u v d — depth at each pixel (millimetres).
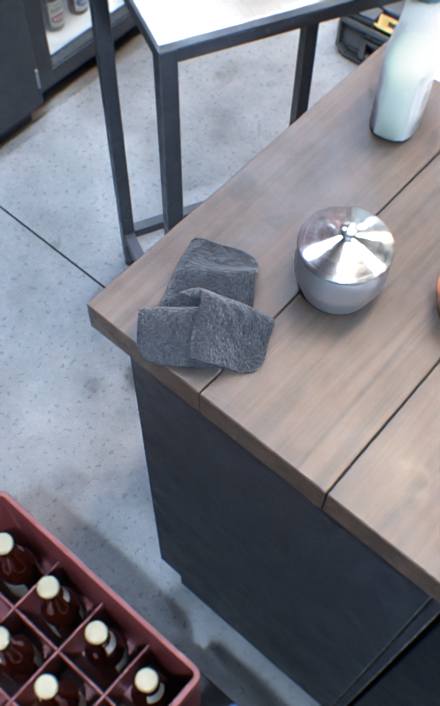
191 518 1335
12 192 2300
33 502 1876
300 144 1070
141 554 1824
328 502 857
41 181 2320
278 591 1279
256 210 1017
